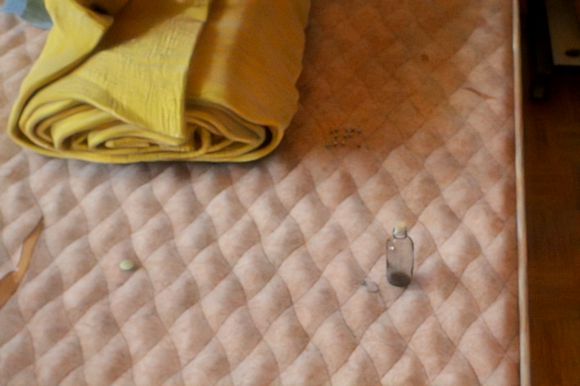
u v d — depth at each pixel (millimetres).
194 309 1490
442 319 1473
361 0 2096
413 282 1530
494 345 1437
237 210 1641
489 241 1589
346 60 1945
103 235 1596
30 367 1417
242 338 1444
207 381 1393
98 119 1584
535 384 2089
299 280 1526
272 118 1644
